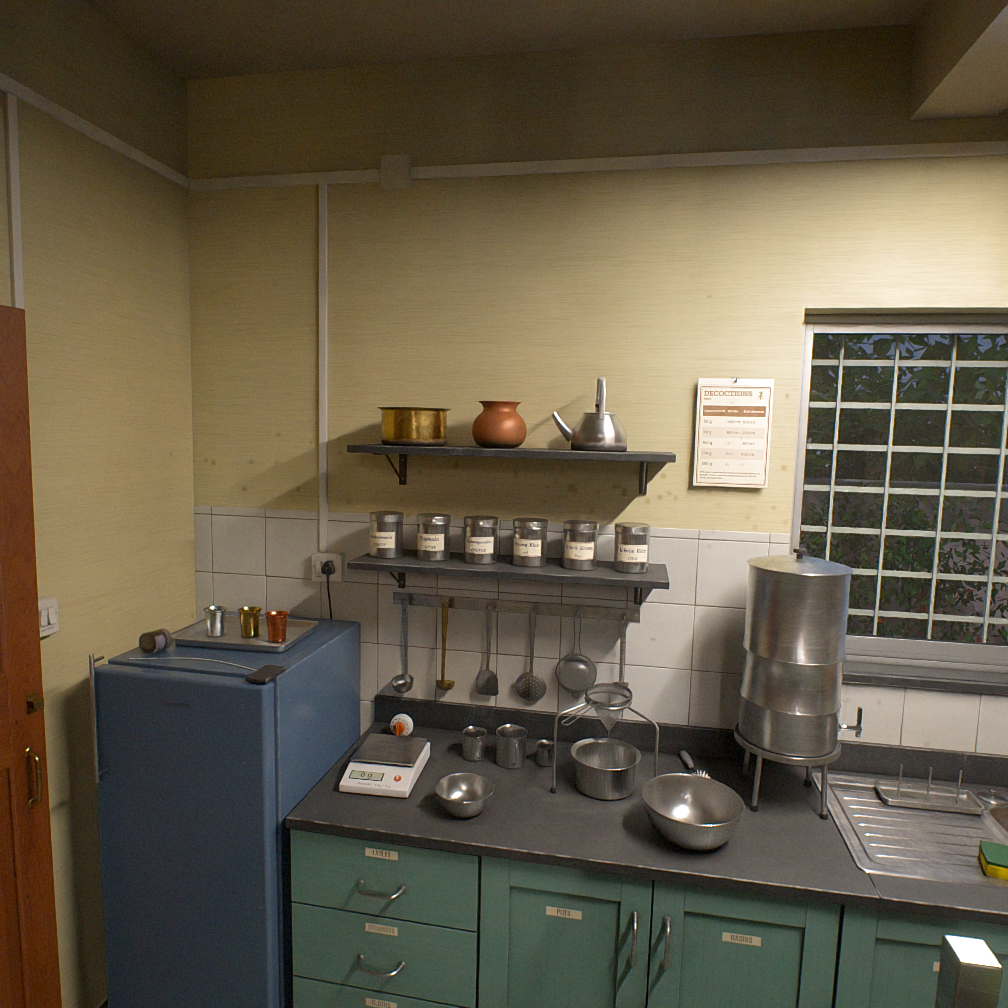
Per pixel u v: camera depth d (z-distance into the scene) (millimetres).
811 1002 1548
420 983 1733
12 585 1578
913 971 1506
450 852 1682
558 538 2164
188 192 2289
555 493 2154
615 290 2060
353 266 2206
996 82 1653
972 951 416
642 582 1869
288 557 2347
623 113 2006
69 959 1922
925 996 1507
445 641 2211
